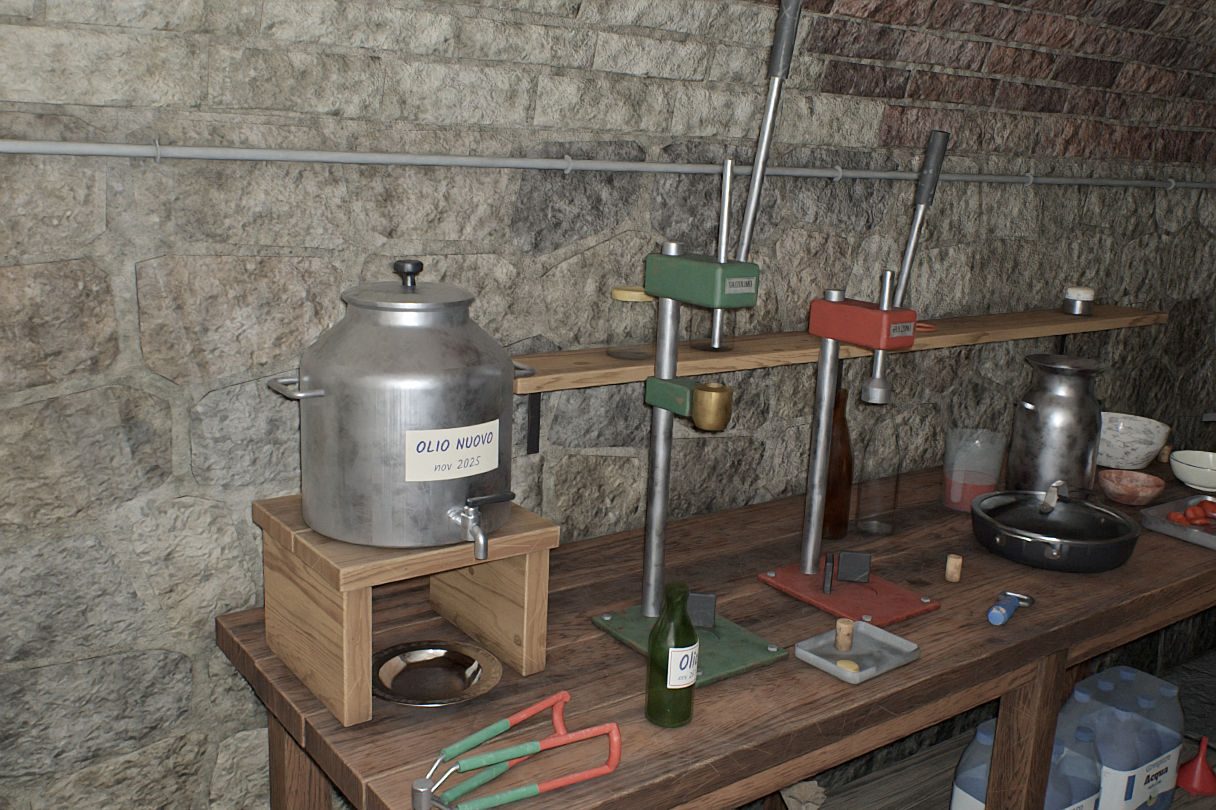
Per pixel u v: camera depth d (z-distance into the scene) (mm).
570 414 1904
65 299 1394
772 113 1422
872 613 1682
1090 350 2851
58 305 1391
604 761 1269
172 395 1503
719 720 1373
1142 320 2651
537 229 1788
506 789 1206
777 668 1517
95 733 1535
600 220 1857
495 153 1711
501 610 1483
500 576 1476
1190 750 2762
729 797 1413
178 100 1423
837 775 2597
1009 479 2275
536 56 1700
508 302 1780
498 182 1725
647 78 1843
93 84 1360
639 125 1859
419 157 1615
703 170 1936
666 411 1559
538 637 1456
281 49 1483
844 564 1795
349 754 1259
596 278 1874
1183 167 2932
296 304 1574
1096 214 2731
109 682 1531
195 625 1589
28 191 1346
